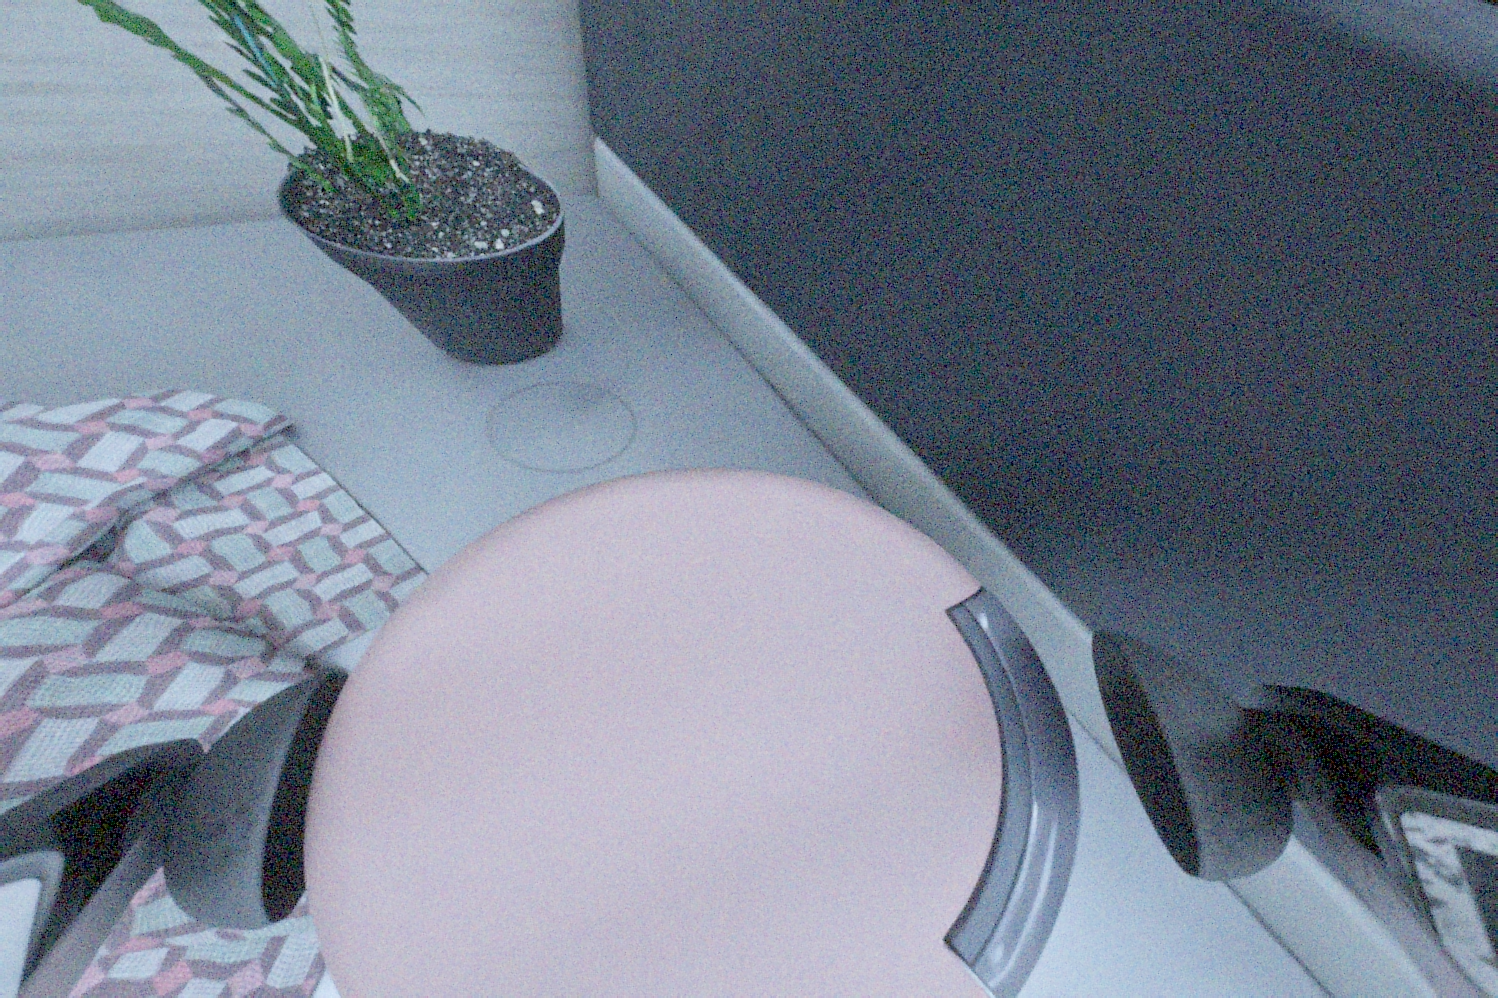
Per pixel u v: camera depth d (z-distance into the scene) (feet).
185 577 0.408
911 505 0.552
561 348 0.642
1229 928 0.423
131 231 0.621
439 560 0.470
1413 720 0.265
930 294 0.381
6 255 0.567
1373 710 0.278
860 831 0.198
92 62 0.510
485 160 0.484
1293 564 0.273
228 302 0.587
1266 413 0.249
